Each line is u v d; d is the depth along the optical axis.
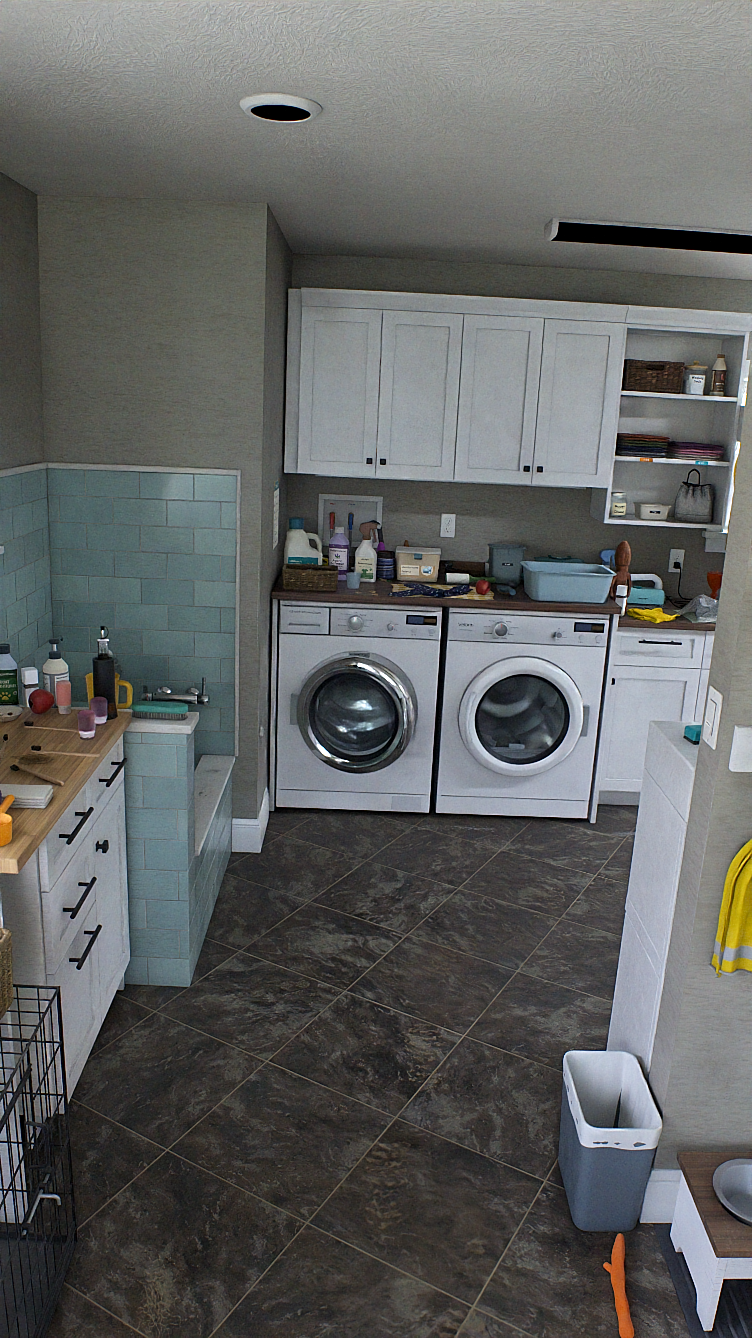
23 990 2.186
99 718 2.610
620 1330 1.880
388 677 4.028
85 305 3.386
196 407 3.485
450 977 3.126
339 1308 1.927
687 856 2.047
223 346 3.430
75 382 3.456
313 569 4.230
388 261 4.426
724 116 2.094
